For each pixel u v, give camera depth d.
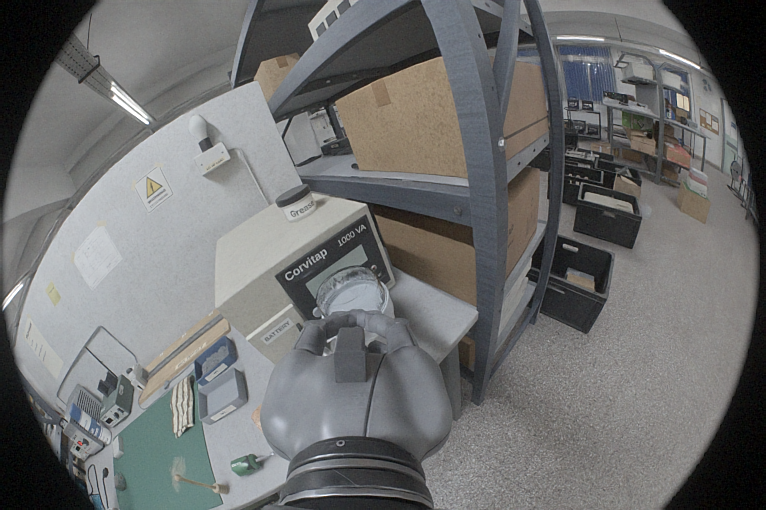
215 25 1.229
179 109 1.807
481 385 0.717
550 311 1.074
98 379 0.324
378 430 0.076
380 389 0.093
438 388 0.110
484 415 0.834
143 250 0.455
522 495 0.456
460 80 0.221
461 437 0.788
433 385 0.110
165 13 0.519
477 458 0.682
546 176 2.408
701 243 0.607
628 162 2.082
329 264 0.375
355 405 0.083
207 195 0.554
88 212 0.284
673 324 0.547
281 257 0.327
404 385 0.105
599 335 0.848
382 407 0.085
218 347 0.483
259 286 0.312
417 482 0.054
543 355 0.940
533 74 0.408
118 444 0.189
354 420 0.078
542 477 0.482
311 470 0.054
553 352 0.925
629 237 1.092
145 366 0.495
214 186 0.560
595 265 0.996
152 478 0.159
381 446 0.066
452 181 0.397
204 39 1.364
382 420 0.080
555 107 0.506
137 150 0.359
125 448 0.201
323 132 3.396
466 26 0.163
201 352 0.492
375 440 0.072
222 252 0.456
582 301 0.858
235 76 0.848
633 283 0.926
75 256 0.264
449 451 0.752
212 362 0.444
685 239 0.784
